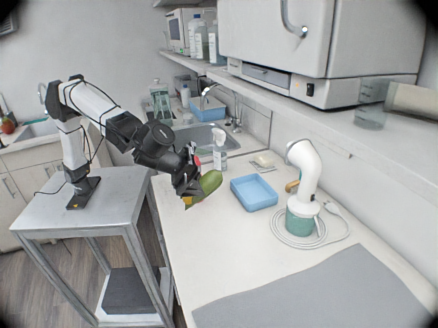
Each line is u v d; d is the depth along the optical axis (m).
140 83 1.886
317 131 0.369
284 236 0.662
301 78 0.408
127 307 1.130
